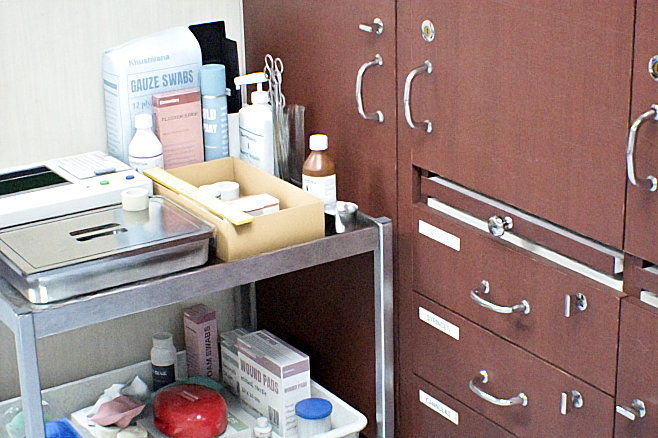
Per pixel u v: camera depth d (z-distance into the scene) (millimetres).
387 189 2353
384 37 2268
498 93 2049
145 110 2456
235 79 2442
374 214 2404
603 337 1964
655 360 1883
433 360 2343
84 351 2678
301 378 2501
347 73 2384
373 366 2512
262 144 2459
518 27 1981
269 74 2613
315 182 2330
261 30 2604
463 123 2136
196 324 2651
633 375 1927
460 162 2163
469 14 2069
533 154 2011
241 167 2468
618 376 1954
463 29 2088
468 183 2157
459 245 2211
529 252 2084
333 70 2420
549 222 2069
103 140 2576
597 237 1931
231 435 2483
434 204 2281
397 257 2373
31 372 2013
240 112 2497
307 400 2478
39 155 2515
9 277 2118
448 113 2163
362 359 2540
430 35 2158
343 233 2268
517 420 2177
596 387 2004
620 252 1950
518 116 2021
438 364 2332
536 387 2118
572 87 1911
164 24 2579
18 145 2487
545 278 2046
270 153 2468
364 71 2278
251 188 2452
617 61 1827
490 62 2050
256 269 2190
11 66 2440
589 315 1979
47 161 2459
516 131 2032
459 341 2266
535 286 2070
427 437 2408
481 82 2078
